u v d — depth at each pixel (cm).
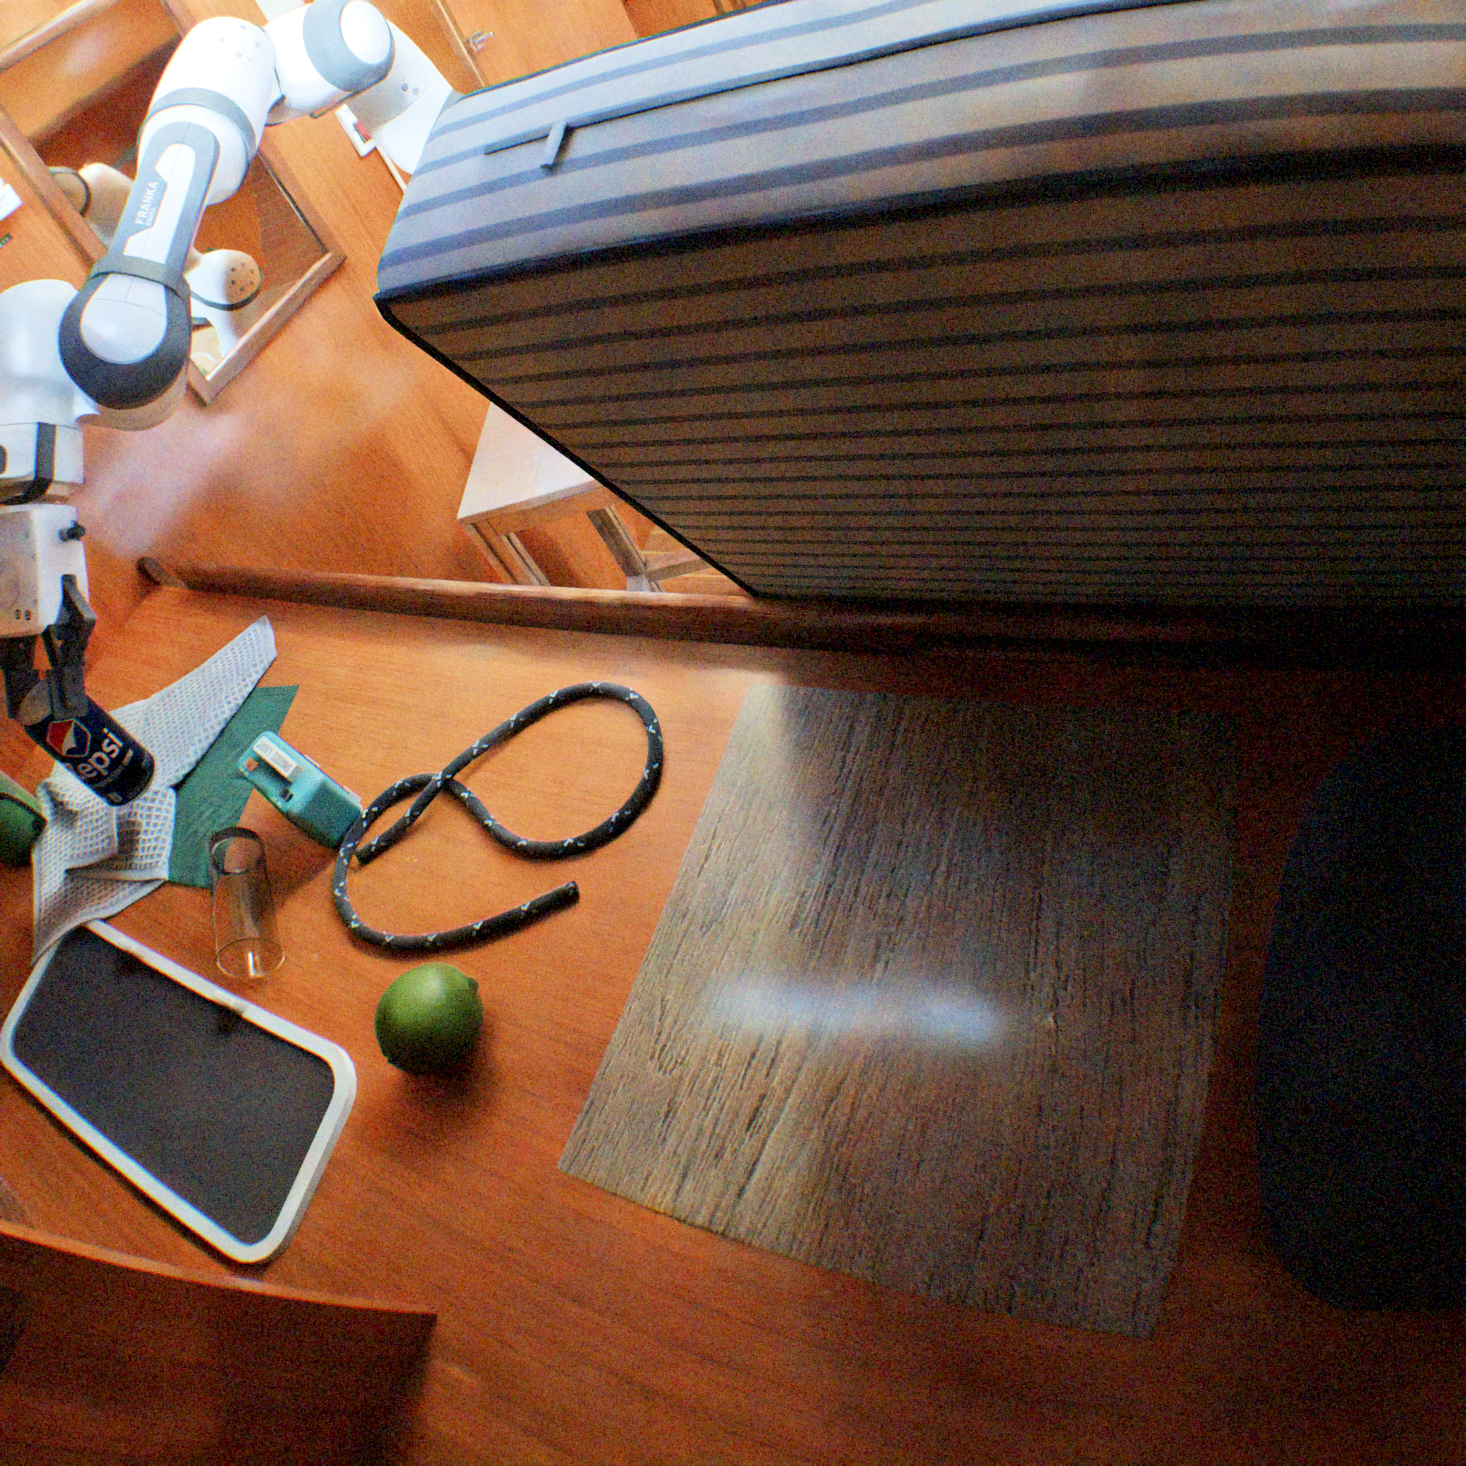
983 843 47.4
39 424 64.4
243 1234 44.2
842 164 24.7
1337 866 26.3
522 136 32.2
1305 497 32.8
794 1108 40.8
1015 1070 37.8
